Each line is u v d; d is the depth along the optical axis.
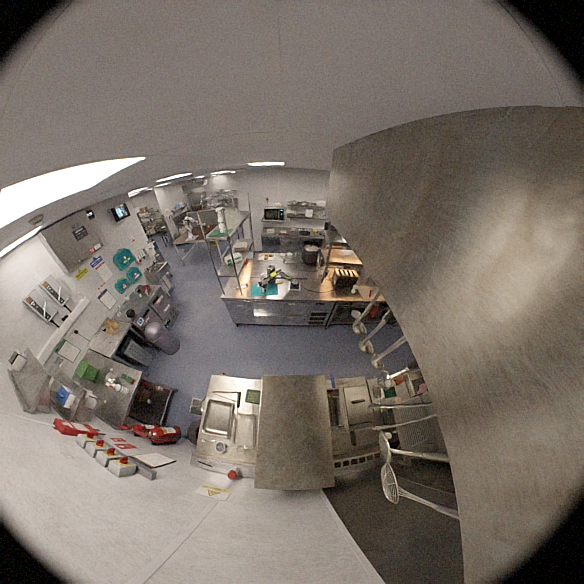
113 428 0.632
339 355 2.328
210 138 0.384
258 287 2.053
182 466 0.577
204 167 1.440
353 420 0.978
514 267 0.060
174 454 0.720
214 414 1.010
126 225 1.848
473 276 0.116
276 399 0.739
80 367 0.819
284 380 0.824
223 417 1.002
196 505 0.258
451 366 0.136
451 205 0.136
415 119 0.135
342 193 0.579
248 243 2.549
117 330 1.477
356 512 0.244
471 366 0.105
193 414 1.550
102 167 0.250
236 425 0.965
